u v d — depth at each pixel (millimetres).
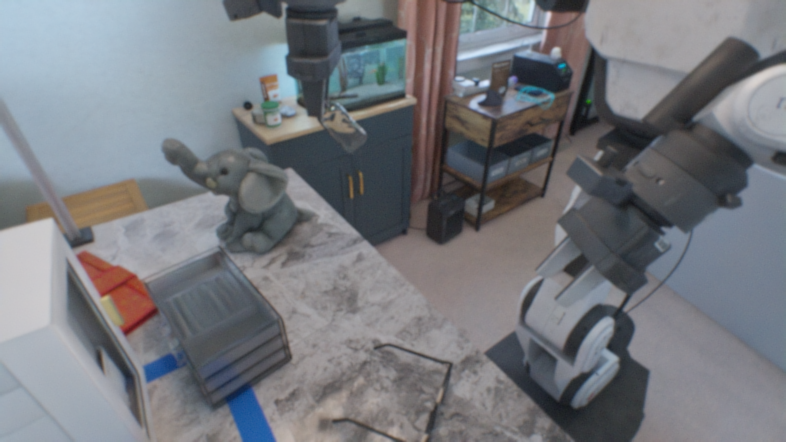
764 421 1397
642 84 650
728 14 520
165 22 1419
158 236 950
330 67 506
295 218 945
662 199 392
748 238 1553
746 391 1484
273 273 848
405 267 2014
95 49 1344
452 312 1781
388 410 609
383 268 858
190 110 1600
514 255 2083
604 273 417
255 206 835
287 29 482
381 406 614
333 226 978
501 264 2029
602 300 933
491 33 2494
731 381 1515
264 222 880
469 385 641
